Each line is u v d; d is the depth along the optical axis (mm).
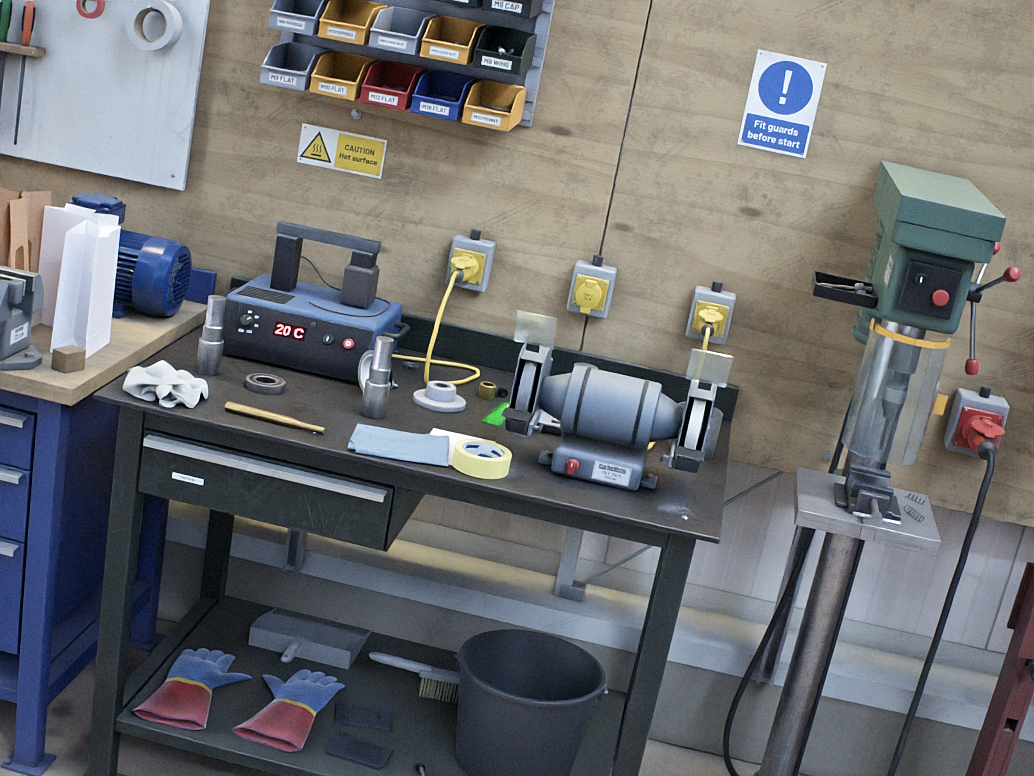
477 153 3285
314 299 3198
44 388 2763
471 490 2739
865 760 3626
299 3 3220
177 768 3189
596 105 3217
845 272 3237
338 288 3308
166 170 3368
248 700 3181
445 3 3199
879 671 3624
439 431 2911
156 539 3574
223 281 3458
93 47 3311
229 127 3352
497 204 3311
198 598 3776
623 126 3221
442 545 3842
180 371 2851
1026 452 3287
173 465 2811
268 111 3328
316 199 3369
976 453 3104
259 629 3401
